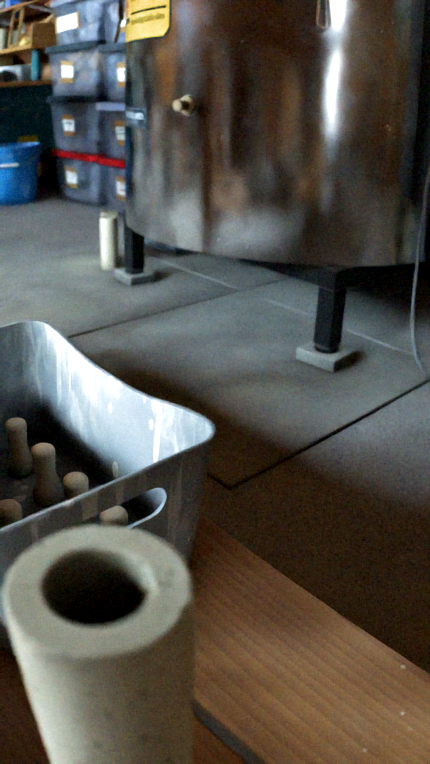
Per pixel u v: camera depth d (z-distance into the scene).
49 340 0.530
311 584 0.686
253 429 0.984
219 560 0.442
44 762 0.287
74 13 2.315
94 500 0.322
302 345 1.227
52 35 2.657
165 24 1.056
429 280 1.752
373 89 0.997
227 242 1.159
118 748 0.150
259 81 1.008
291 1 0.931
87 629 0.139
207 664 0.356
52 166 3.372
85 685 0.136
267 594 0.412
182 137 1.124
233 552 0.451
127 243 1.602
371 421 1.023
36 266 1.773
